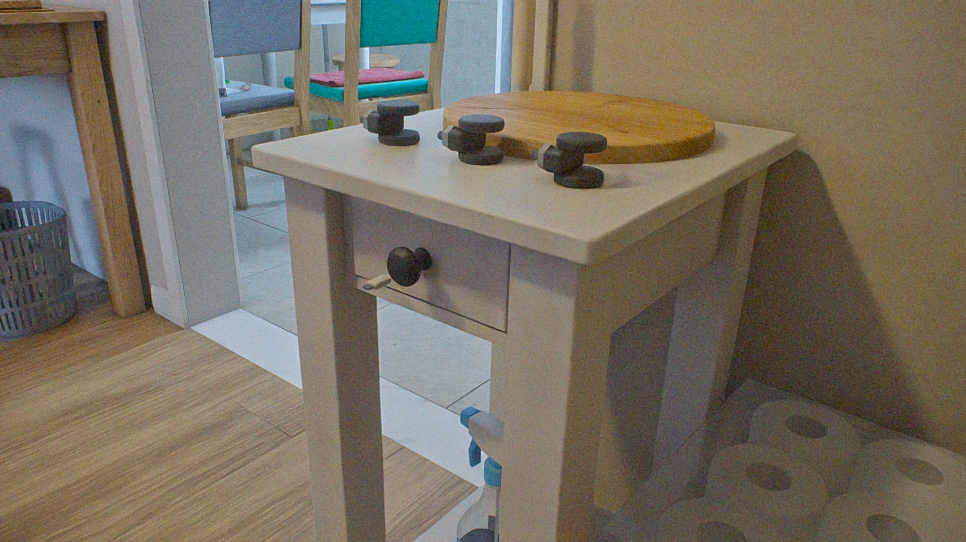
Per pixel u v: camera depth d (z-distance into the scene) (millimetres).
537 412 558
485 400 1569
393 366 1692
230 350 1743
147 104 1613
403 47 3846
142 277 1932
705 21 811
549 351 531
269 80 3462
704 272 799
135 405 1521
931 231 733
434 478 1329
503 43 4198
